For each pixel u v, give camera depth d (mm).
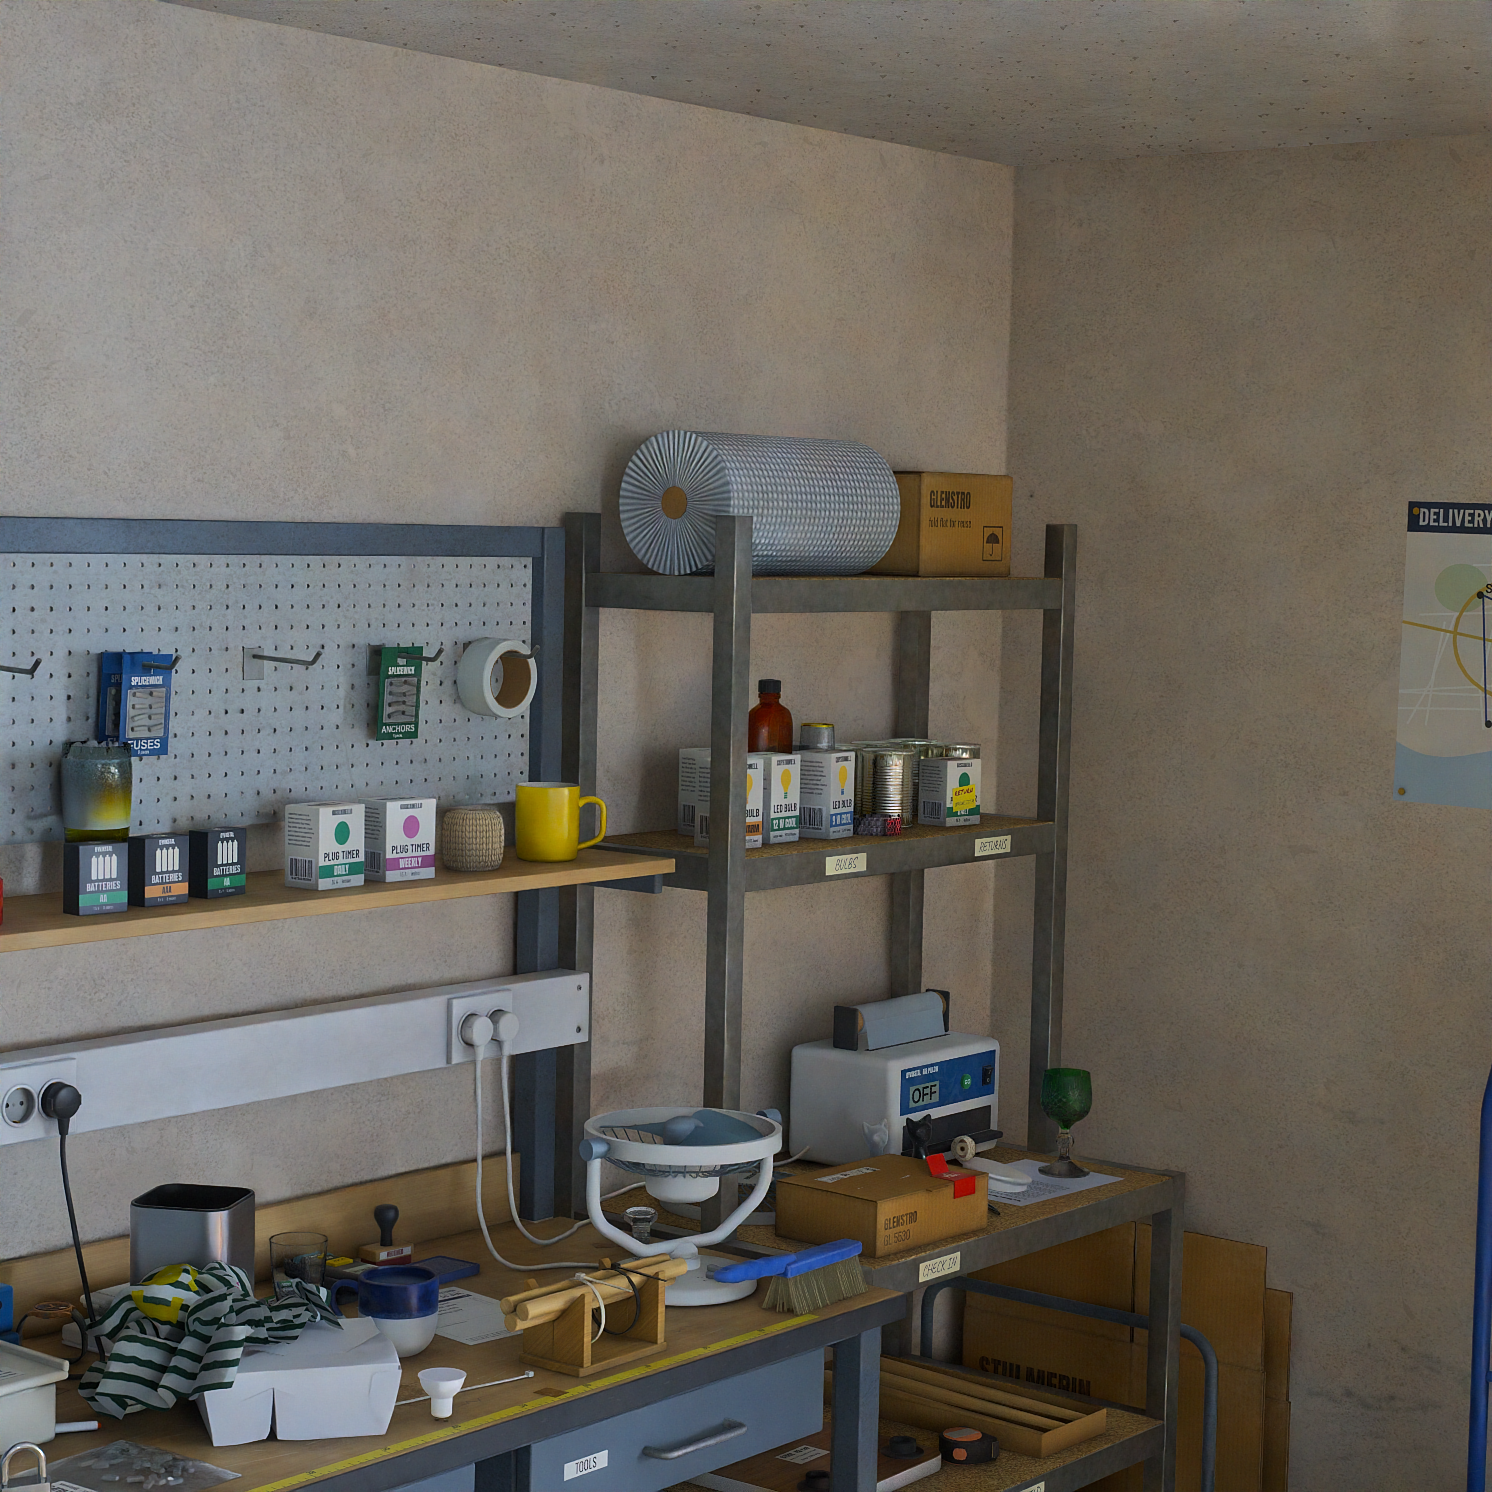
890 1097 4200
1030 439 4739
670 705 4162
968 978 4787
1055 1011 4412
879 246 4472
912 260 4540
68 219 3300
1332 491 4407
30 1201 3348
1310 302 4415
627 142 4015
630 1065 4146
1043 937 4402
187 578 3419
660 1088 4200
